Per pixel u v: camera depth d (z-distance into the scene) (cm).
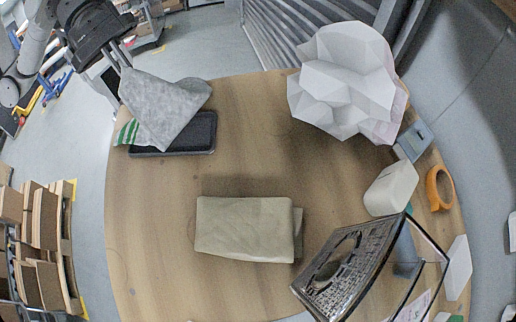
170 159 27.0
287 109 32.0
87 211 95.7
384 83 15.3
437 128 30.0
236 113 31.3
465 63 16.0
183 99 26.0
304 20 71.8
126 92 20.3
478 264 12.3
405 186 18.3
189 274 19.2
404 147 26.2
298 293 14.8
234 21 228.9
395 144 26.7
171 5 249.9
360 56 16.4
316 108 23.4
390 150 27.1
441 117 27.9
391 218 11.2
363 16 37.6
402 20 26.2
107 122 135.9
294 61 99.7
